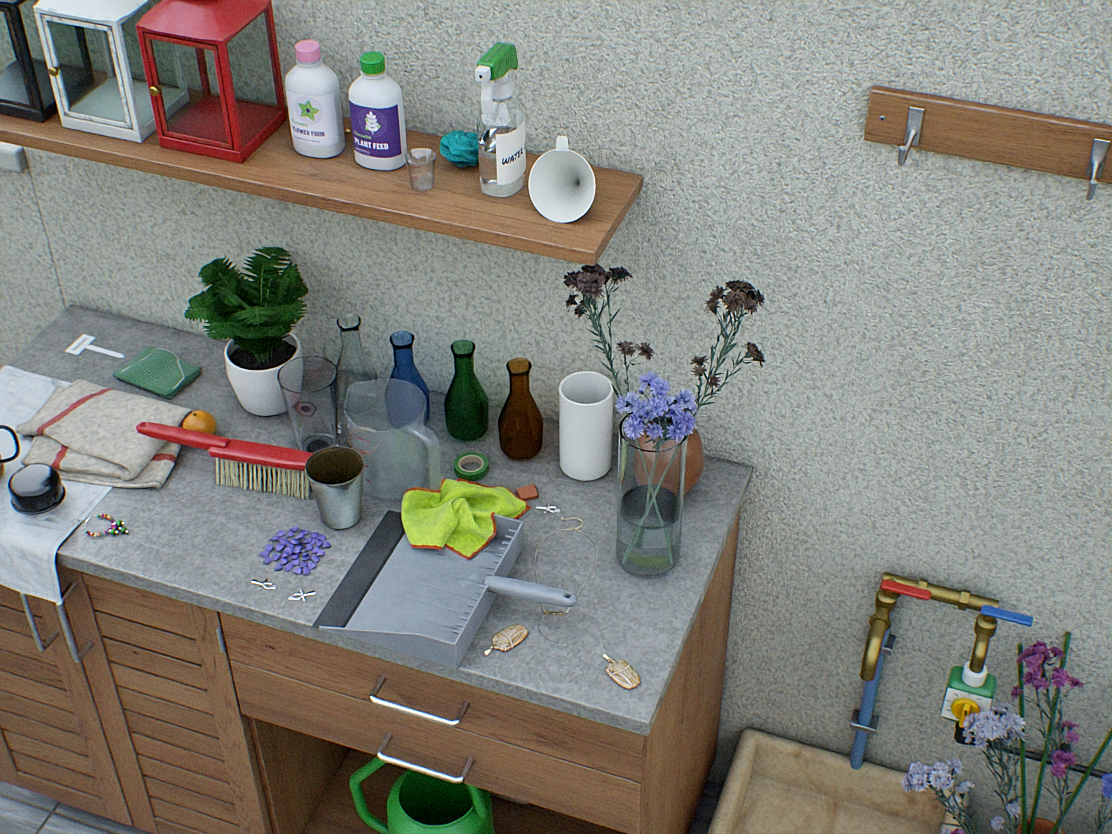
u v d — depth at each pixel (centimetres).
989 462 215.7
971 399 210.1
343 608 207.9
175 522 221.3
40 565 218.2
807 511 233.5
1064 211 187.9
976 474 217.8
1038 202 188.4
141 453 227.2
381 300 237.2
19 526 220.2
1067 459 210.7
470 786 240.0
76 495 225.4
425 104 211.3
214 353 251.8
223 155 207.2
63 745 256.5
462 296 230.8
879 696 253.5
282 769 248.2
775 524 237.5
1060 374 202.6
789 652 254.5
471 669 200.4
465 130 211.7
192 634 222.0
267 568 214.3
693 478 220.1
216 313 228.9
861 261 202.5
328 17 208.0
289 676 219.3
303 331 247.4
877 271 202.6
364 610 207.7
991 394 208.4
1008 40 177.1
